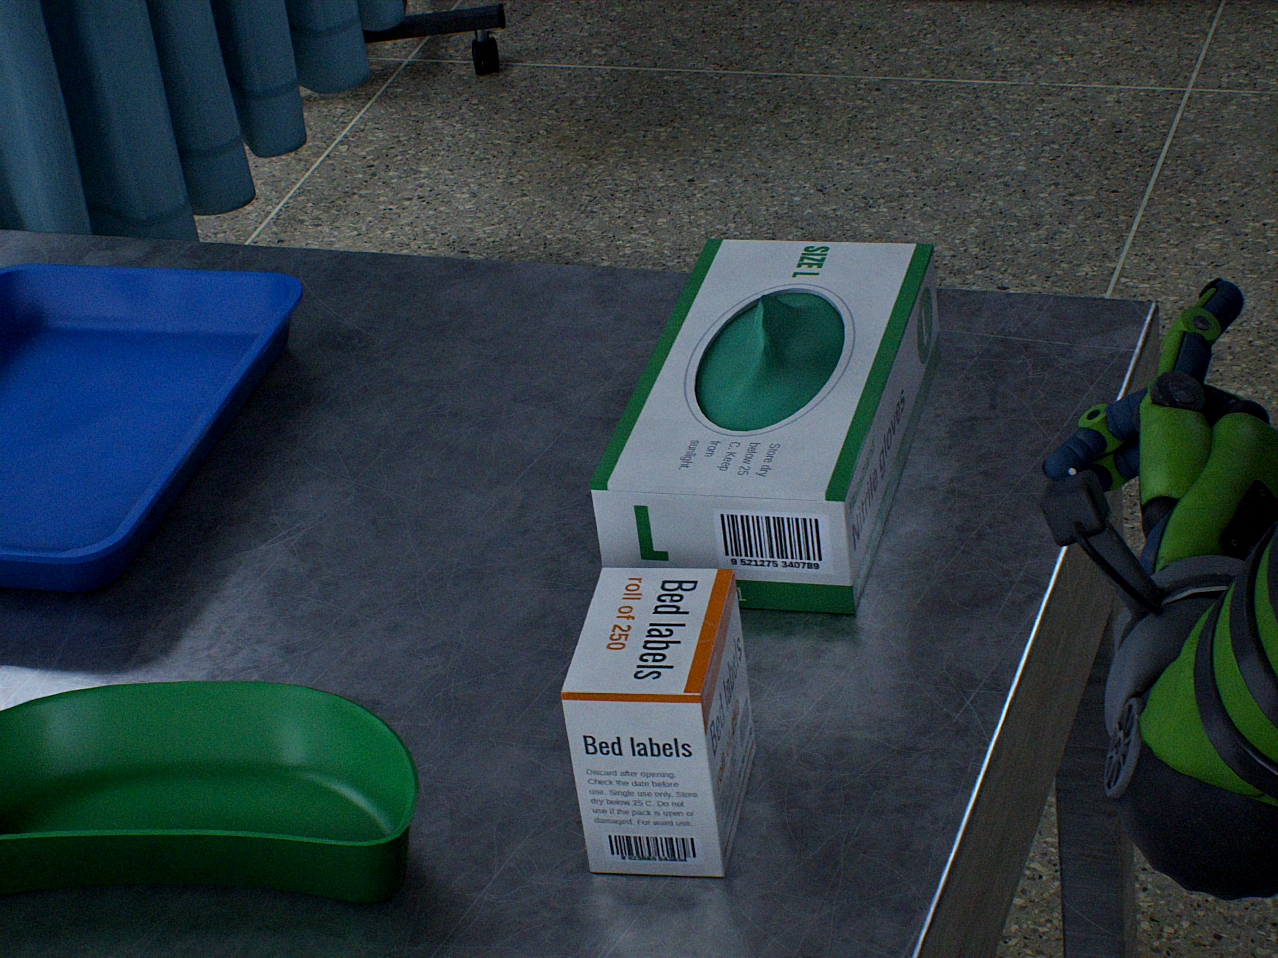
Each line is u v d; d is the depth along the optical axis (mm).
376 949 1231
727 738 1246
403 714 1368
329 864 1241
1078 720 1711
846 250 1549
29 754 1343
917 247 1542
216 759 1346
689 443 1406
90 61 2878
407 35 4008
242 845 1249
